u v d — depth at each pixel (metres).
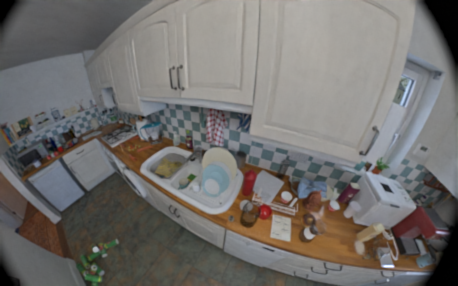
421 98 0.261
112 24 0.829
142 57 0.693
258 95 0.509
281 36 0.350
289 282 0.779
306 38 0.312
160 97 0.829
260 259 0.767
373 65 0.228
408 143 0.375
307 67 0.363
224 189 0.770
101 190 1.680
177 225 1.384
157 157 1.185
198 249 1.146
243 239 0.654
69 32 0.591
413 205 0.252
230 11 0.368
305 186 0.742
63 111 1.232
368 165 0.608
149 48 0.631
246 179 0.731
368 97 0.285
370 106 0.293
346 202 0.645
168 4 0.432
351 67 0.278
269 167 1.027
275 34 0.357
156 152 1.238
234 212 0.707
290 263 0.619
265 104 0.514
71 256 0.698
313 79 0.372
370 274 0.310
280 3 0.283
